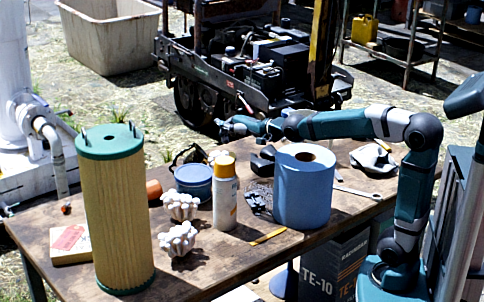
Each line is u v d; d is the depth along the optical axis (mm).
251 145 2086
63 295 1320
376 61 5755
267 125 1578
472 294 1532
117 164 1187
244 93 3446
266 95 3418
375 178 1991
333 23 3431
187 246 1487
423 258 1758
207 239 1587
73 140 3184
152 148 3727
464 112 1136
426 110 4823
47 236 1498
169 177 1834
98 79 4600
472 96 1122
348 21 6920
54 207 1614
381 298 1569
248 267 1513
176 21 6215
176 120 4116
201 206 1719
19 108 2772
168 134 3919
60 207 1618
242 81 3485
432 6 6770
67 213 1599
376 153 1998
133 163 1217
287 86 3696
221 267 1495
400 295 1589
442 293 1460
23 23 2790
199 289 1412
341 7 6869
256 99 3388
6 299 2389
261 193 1821
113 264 1308
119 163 1187
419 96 5077
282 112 2074
